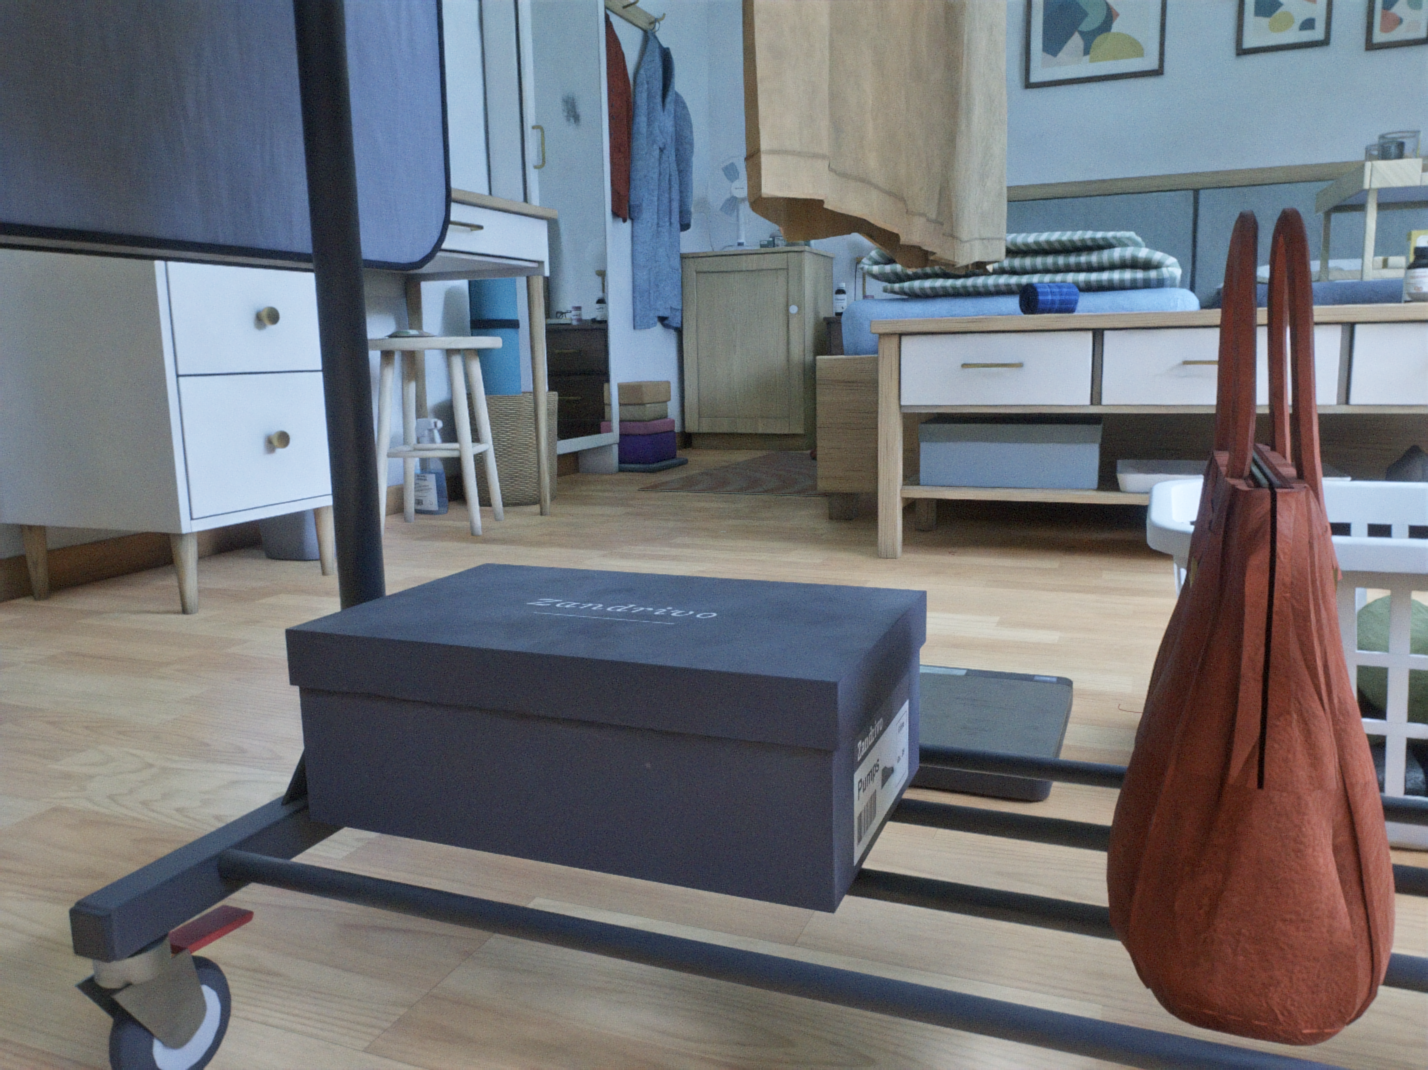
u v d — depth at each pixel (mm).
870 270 2539
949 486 2166
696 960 519
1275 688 430
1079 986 707
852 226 515
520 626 644
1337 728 436
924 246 538
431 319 3019
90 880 880
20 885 874
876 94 440
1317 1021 433
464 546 2381
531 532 2549
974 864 876
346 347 717
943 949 754
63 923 813
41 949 778
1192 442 2292
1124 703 1258
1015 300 2423
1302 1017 433
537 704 591
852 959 744
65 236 660
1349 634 850
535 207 2611
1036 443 2091
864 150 435
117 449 1760
